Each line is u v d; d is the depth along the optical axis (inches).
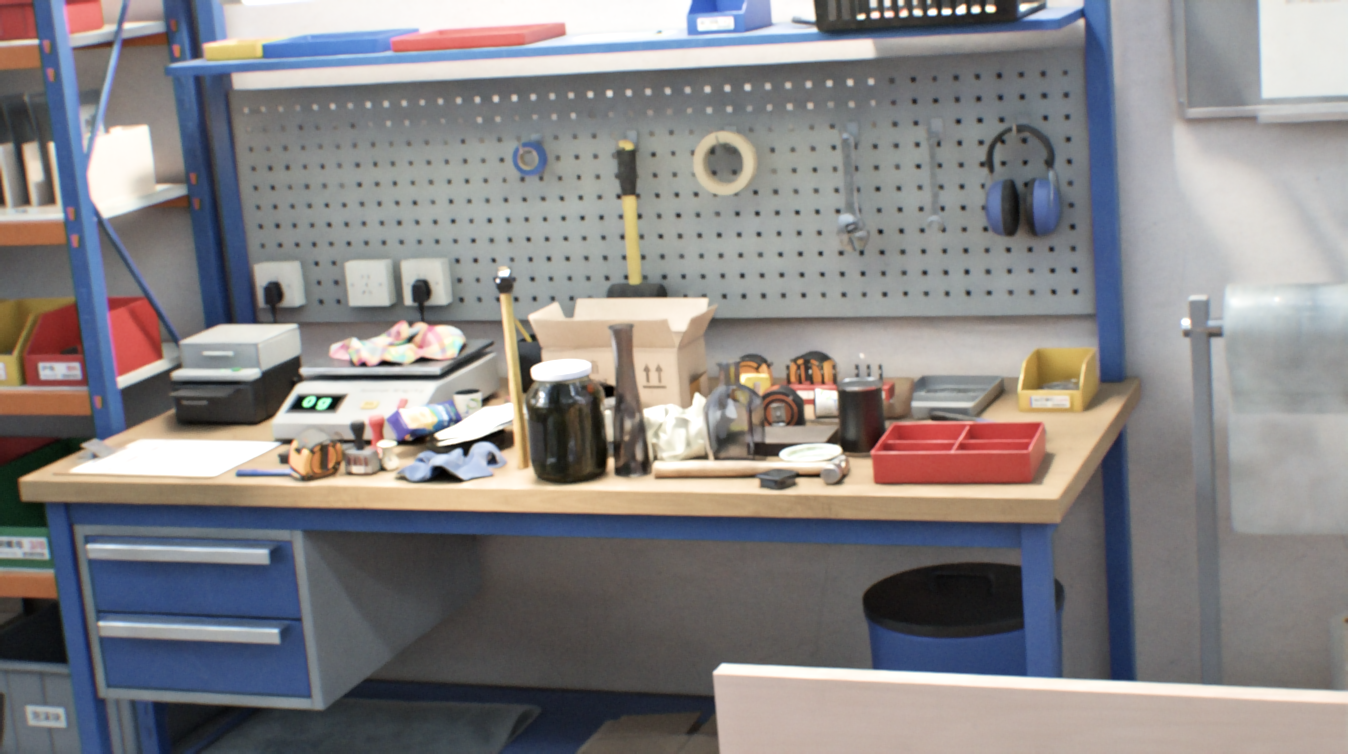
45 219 164.98
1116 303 155.36
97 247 164.25
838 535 137.37
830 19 152.02
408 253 173.01
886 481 136.38
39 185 168.01
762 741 103.10
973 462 134.66
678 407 156.61
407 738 171.13
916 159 158.08
